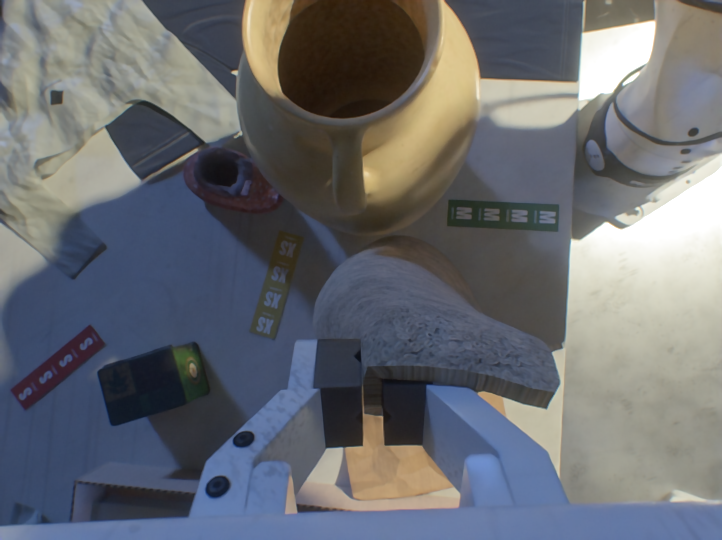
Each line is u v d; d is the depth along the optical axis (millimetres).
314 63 467
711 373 631
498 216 549
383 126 278
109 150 589
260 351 560
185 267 573
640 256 646
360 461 537
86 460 567
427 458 537
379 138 295
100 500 551
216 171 513
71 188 589
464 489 76
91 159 590
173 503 544
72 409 572
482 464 74
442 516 60
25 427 575
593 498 632
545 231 545
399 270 225
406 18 401
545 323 539
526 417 534
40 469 570
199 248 573
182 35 586
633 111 459
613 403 637
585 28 1437
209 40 583
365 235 513
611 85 663
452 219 552
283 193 359
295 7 302
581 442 637
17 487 571
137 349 571
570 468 636
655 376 635
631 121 466
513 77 556
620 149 504
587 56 667
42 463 571
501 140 555
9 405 578
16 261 588
